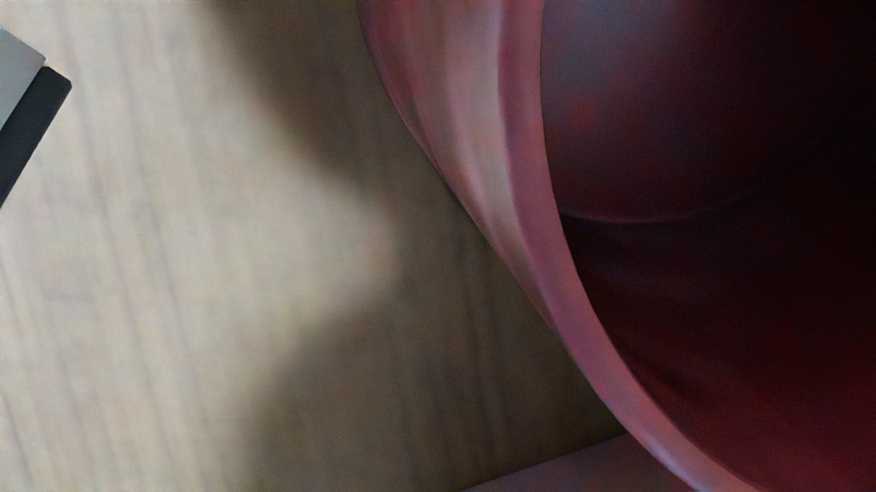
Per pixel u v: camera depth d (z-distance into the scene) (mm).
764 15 186
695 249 175
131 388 186
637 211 188
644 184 187
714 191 189
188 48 182
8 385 184
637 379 91
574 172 185
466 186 114
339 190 186
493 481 192
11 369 184
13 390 184
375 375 190
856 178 174
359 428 190
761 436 110
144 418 187
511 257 101
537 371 192
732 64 186
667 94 186
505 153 88
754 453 103
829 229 167
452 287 189
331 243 187
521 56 87
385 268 188
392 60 148
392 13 141
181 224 184
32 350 184
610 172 186
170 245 185
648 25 184
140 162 183
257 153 185
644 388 91
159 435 187
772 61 187
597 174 186
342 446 190
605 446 192
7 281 183
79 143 182
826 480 102
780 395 123
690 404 109
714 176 188
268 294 187
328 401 189
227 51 183
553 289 89
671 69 185
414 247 188
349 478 191
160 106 183
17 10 179
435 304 189
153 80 182
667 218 189
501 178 92
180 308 186
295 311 187
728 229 180
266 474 190
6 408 185
